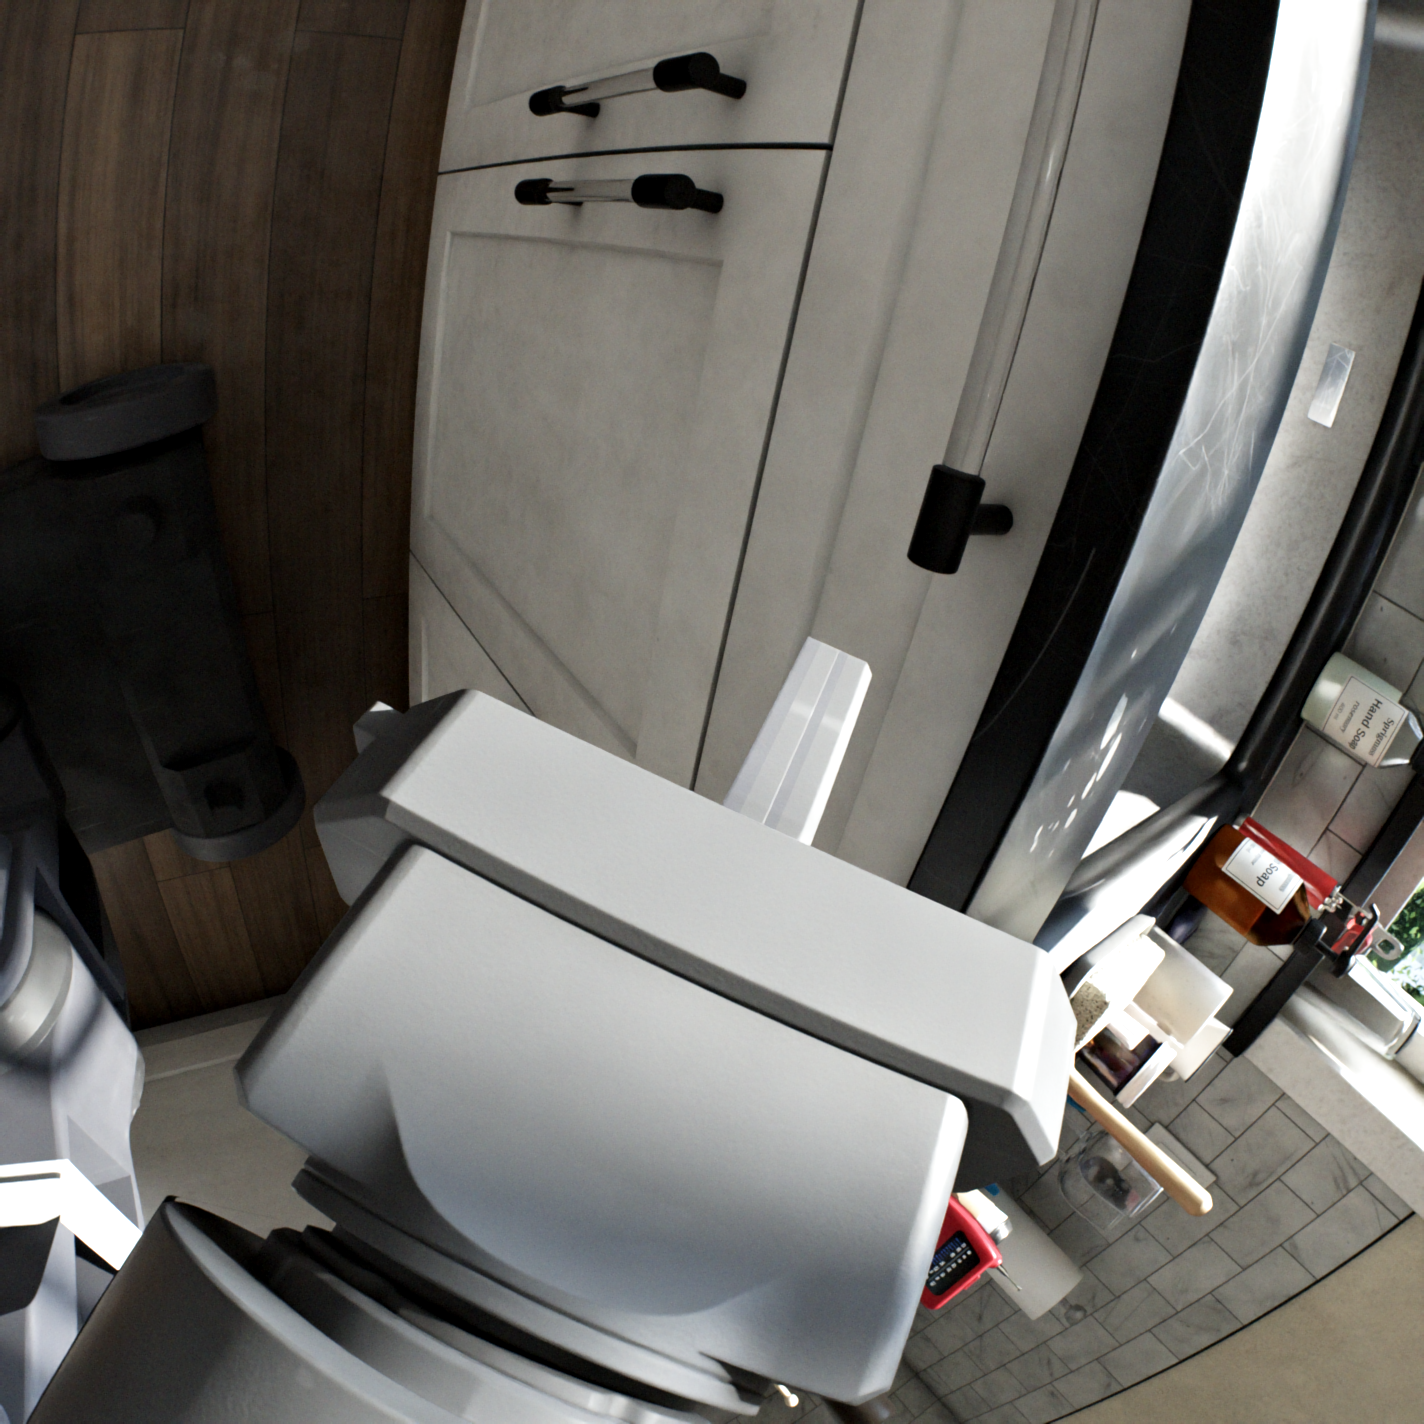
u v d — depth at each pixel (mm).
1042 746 256
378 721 119
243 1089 72
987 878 290
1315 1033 693
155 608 700
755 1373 66
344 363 850
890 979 94
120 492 605
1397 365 439
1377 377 456
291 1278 62
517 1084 80
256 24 559
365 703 1123
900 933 99
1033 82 222
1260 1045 721
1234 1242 749
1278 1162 705
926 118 260
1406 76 334
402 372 898
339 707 1101
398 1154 70
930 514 254
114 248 618
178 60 537
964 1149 100
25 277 571
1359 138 394
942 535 255
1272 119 148
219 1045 1110
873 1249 74
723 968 91
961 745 314
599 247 477
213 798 803
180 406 625
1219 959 770
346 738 1134
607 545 536
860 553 351
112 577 640
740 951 93
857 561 353
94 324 649
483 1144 74
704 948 93
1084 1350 955
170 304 691
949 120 256
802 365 347
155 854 1028
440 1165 71
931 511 254
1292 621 567
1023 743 262
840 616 369
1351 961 512
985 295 268
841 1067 88
